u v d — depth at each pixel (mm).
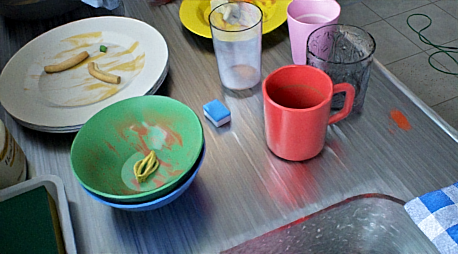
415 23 2159
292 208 489
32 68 675
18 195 490
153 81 616
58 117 586
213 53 698
